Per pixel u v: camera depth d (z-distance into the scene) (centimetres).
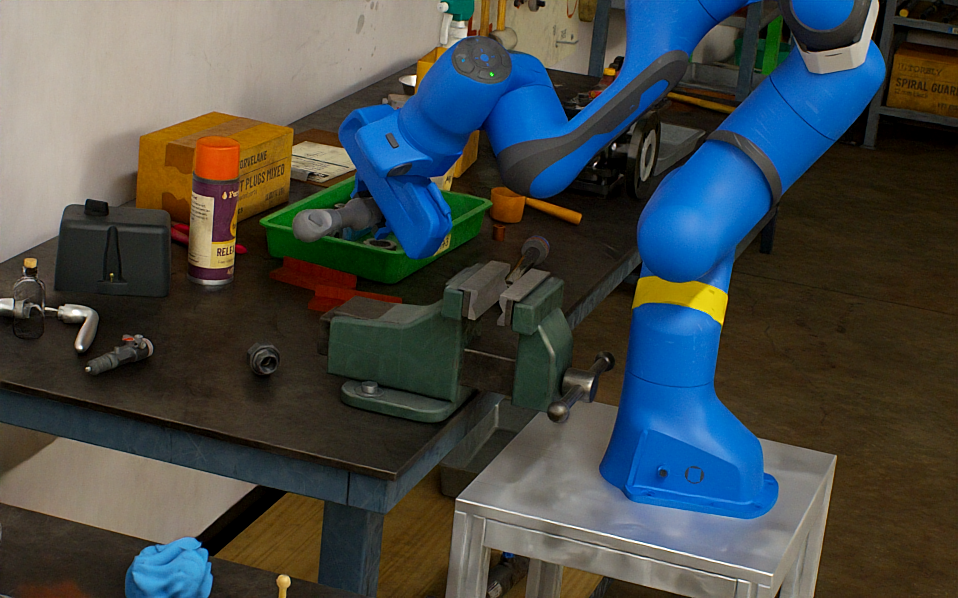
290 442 247.8
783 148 245.0
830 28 234.8
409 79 416.8
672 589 247.6
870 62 241.9
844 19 234.1
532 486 259.5
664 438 257.6
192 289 295.8
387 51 444.6
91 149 328.4
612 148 359.5
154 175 324.4
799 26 235.7
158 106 347.6
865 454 507.8
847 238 683.6
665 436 257.5
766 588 243.3
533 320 251.2
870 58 242.0
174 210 324.4
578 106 359.3
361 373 262.6
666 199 246.2
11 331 273.2
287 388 263.9
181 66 352.8
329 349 263.3
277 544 387.1
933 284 645.0
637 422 258.8
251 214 330.5
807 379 553.6
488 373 258.7
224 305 290.8
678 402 257.3
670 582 247.5
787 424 521.4
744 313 600.3
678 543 248.0
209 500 400.9
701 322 255.3
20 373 259.8
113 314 283.0
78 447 344.4
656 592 425.9
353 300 266.8
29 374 259.8
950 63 789.3
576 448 272.4
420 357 259.3
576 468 266.2
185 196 323.0
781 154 245.4
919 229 702.4
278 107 395.2
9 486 324.7
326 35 410.7
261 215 332.4
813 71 241.7
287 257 305.7
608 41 618.1
